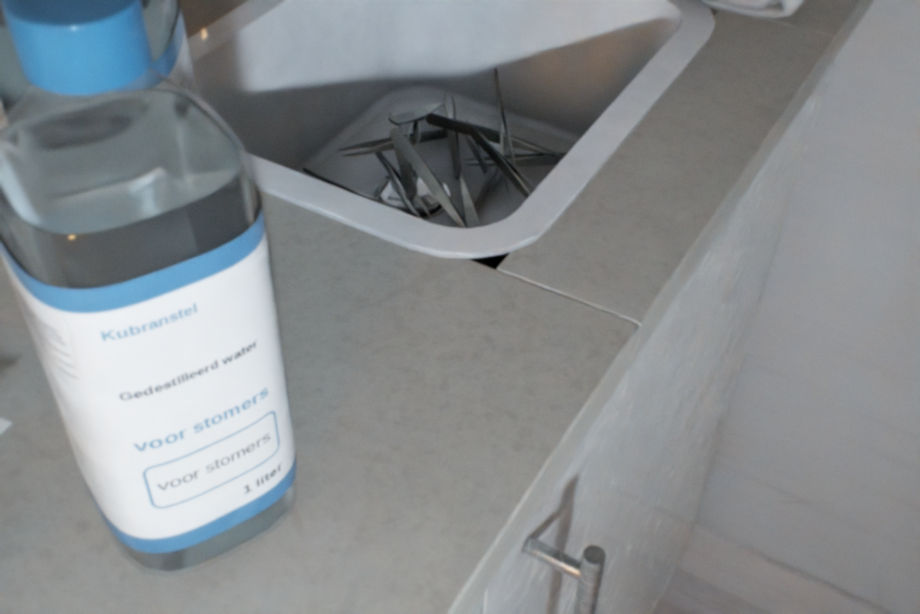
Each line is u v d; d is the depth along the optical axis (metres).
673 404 0.856
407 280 0.598
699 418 1.036
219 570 0.459
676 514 1.165
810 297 1.128
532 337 0.566
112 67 0.319
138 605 0.447
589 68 0.899
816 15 0.825
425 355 0.555
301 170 0.892
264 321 0.392
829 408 1.207
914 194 1.001
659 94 0.737
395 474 0.498
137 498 0.412
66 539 0.470
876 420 1.184
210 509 0.432
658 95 0.736
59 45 0.310
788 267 1.119
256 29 0.805
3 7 0.313
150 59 0.333
